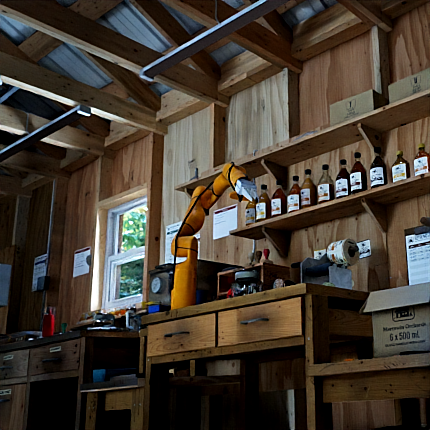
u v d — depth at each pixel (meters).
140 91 3.883
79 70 4.002
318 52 3.233
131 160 4.154
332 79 3.154
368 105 2.610
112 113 3.633
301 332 1.984
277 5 2.651
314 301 2.017
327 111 3.132
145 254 3.697
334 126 2.677
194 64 3.522
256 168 3.077
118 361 2.986
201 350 2.284
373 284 2.626
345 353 2.646
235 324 2.175
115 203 4.078
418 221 2.550
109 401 2.635
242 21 2.750
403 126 2.692
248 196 2.396
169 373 2.691
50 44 3.807
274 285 2.394
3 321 4.588
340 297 2.140
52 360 2.893
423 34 2.854
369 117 2.586
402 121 2.648
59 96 3.376
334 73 3.154
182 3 2.659
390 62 2.942
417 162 2.433
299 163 3.036
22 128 3.766
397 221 2.614
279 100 3.368
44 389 3.110
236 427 3.091
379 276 2.616
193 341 2.293
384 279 2.597
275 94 3.398
